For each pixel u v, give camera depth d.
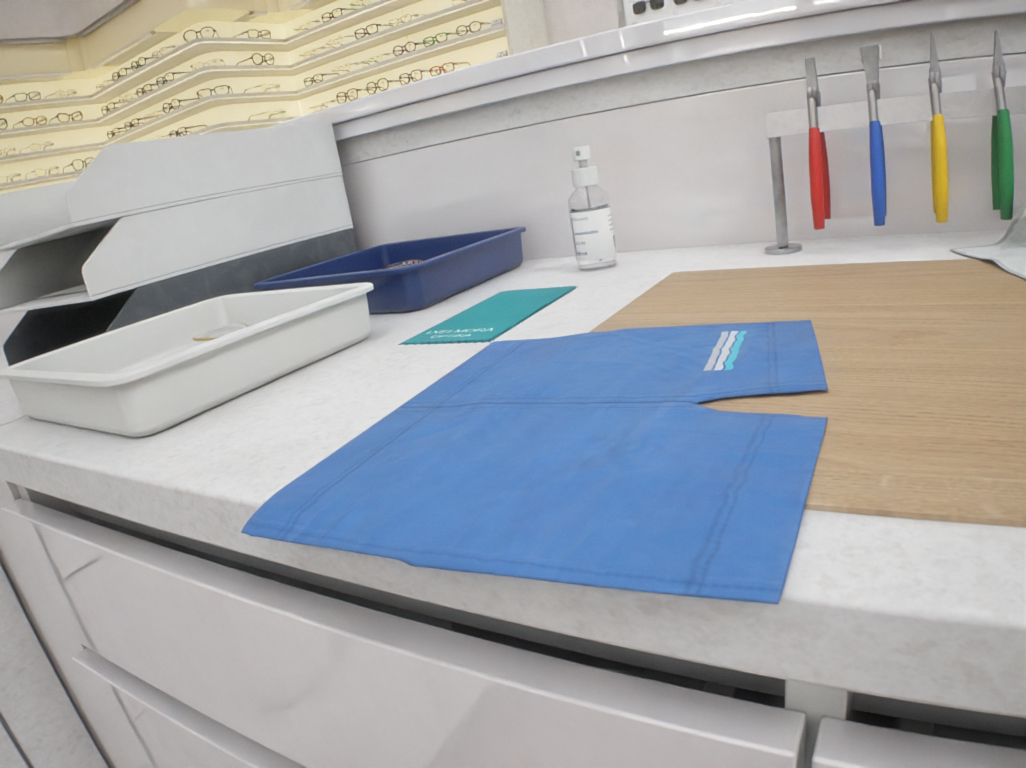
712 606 0.170
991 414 0.217
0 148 2.834
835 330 0.332
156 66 2.803
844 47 0.529
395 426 0.308
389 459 0.269
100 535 0.383
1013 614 0.133
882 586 0.152
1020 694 0.136
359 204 0.850
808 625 0.158
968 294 0.353
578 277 0.598
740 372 0.292
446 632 0.253
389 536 0.216
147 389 0.356
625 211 0.681
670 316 0.410
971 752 0.160
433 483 0.241
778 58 0.558
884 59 0.517
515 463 0.244
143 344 0.541
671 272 0.551
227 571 0.321
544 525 0.203
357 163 0.828
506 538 0.200
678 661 0.241
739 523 0.184
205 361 0.385
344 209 0.814
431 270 0.576
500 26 2.428
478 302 0.565
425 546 0.206
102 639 0.432
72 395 0.387
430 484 0.241
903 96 0.520
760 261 0.537
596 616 0.191
